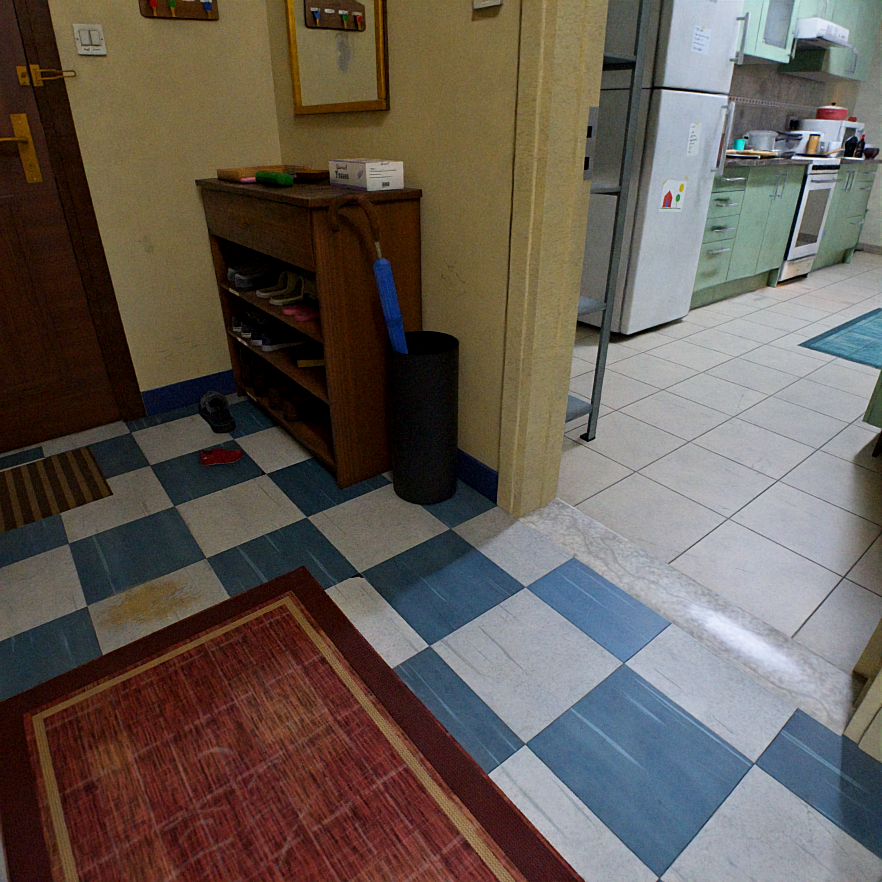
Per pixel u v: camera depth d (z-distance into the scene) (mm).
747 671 1185
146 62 1799
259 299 1940
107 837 890
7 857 850
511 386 1511
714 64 2577
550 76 1134
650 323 3074
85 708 1103
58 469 1895
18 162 1696
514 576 1455
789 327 3258
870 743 998
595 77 1200
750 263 3688
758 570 1462
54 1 1588
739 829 905
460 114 1371
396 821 927
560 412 1593
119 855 866
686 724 1081
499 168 1327
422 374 1519
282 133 2127
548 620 1324
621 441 2068
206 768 1003
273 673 1189
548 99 1156
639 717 1098
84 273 1930
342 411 1686
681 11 2309
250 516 1677
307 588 1410
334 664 1209
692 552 1529
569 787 979
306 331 1650
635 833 907
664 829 911
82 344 2016
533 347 1416
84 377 2063
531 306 1378
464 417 1745
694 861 865
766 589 1401
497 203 1367
